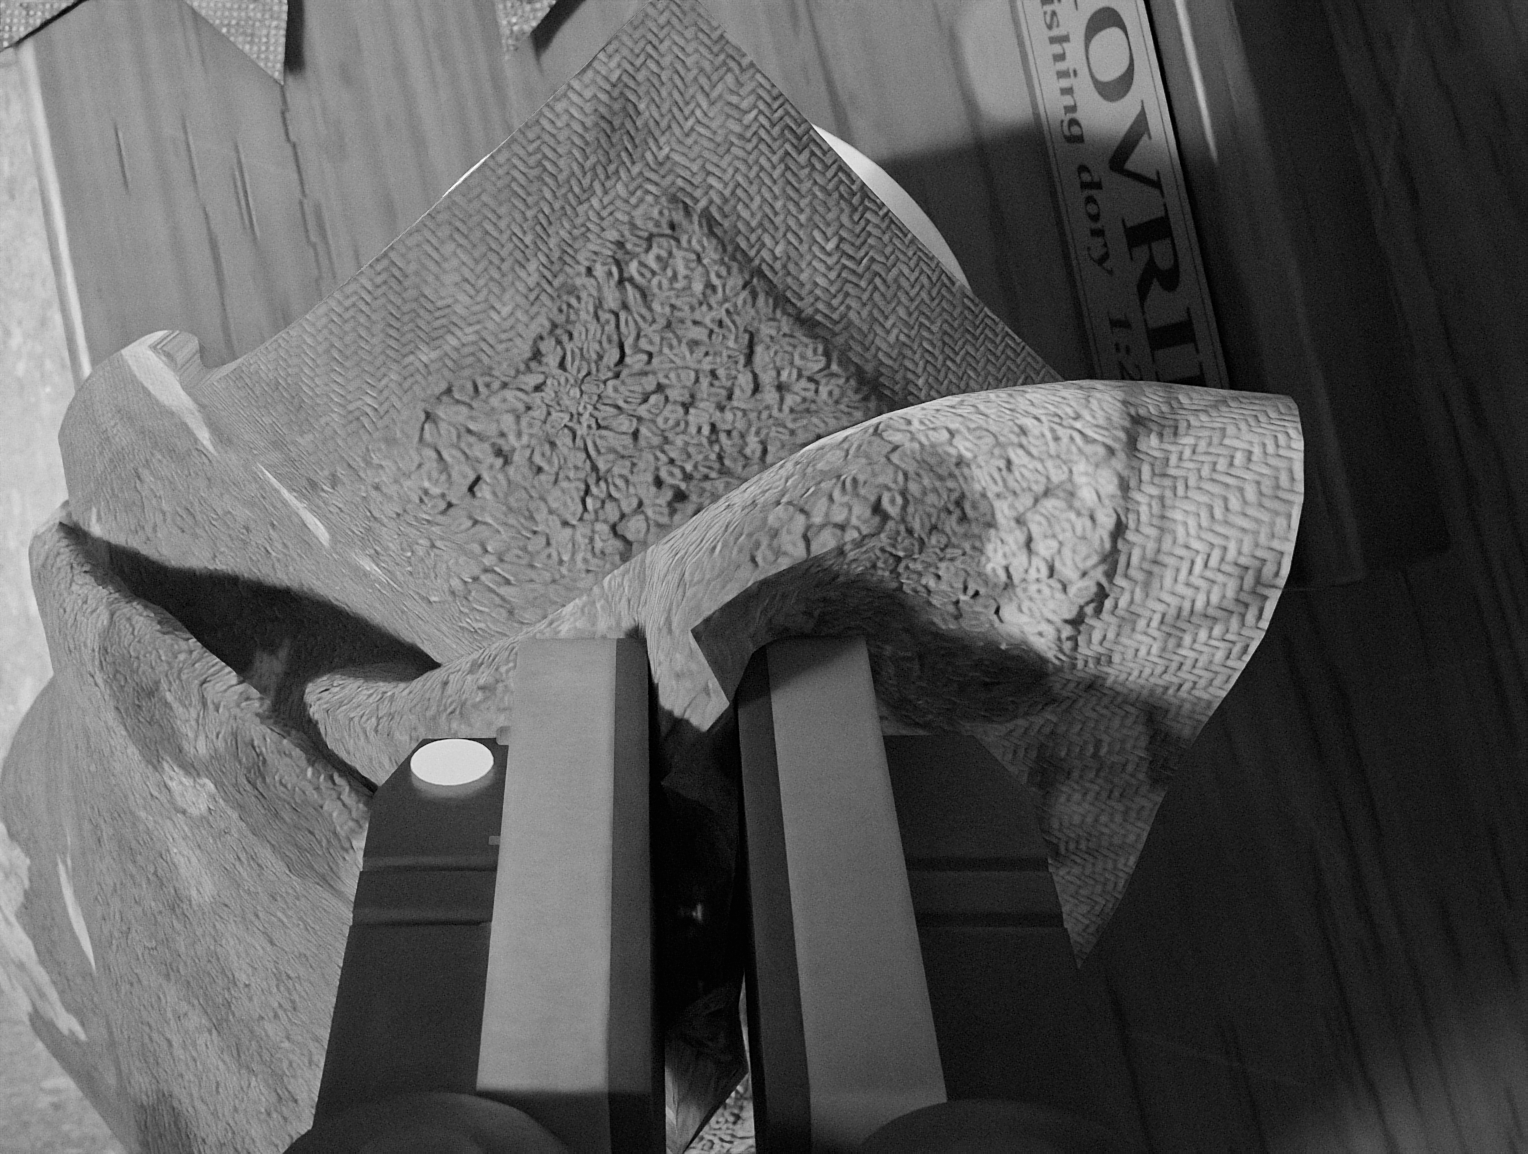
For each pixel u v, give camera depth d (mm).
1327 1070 187
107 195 219
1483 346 193
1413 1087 186
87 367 217
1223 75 177
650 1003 96
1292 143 180
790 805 107
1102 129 190
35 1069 1001
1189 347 181
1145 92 183
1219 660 121
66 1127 995
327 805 151
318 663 193
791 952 97
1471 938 186
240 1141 182
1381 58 199
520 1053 93
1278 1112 187
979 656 124
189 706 169
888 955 97
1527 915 186
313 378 144
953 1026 98
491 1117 88
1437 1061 186
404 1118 88
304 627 195
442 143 213
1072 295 199
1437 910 187
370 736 150
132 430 199
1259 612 119
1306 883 189
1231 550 118
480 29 214
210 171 217
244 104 218
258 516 189
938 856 109
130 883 193
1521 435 192
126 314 216
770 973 96
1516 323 193
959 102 205
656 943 114
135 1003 197
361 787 153
